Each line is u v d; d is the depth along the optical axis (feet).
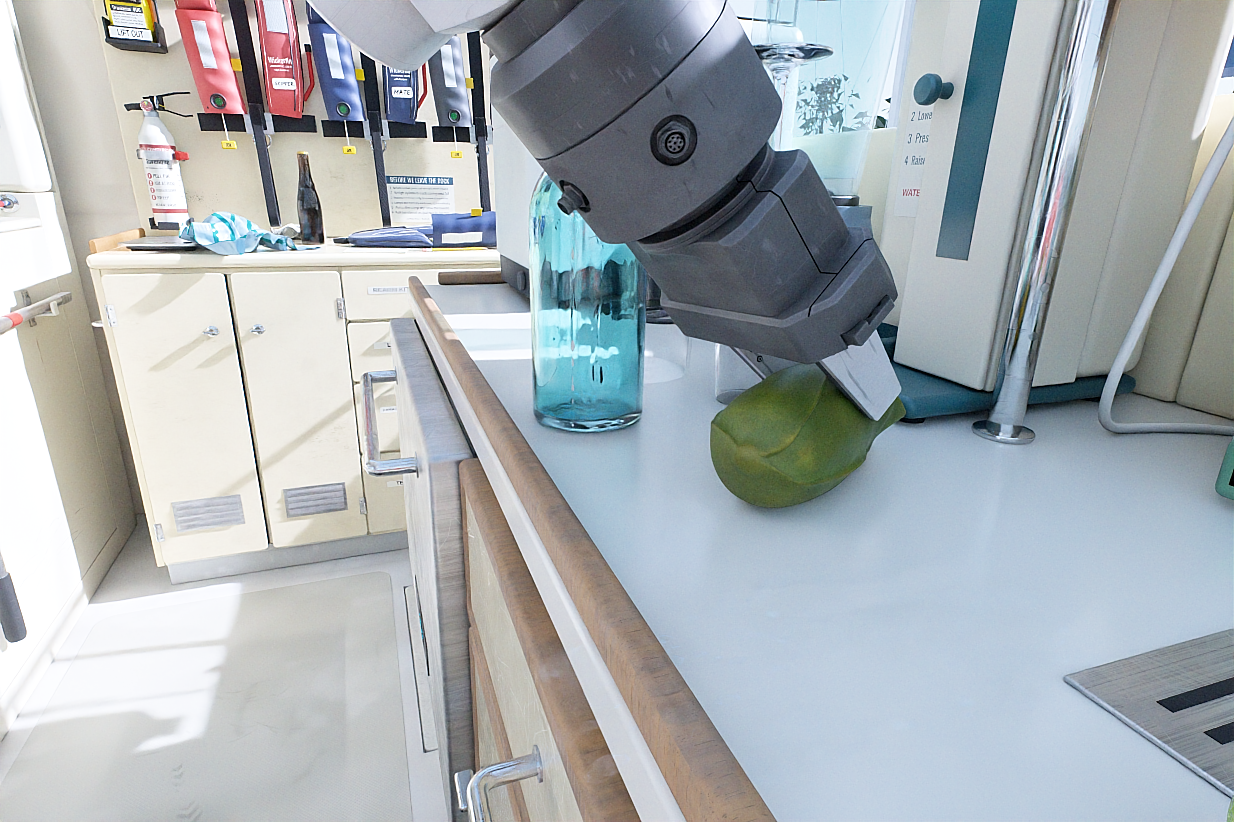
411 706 4.711
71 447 5.729
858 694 0.671
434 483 1.590
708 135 0.759
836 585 0.851
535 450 1.253
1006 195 1.325
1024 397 1.333
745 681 0.684
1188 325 1.558
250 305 5.402
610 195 0.806
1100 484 1.164
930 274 1.516
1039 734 0.629
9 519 4.700
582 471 1.167
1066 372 1.498
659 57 0.711
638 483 1.125
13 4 5.783
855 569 0.888
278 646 5.278
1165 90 1.346
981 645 0.748
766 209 0.823
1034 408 1.559
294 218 6.699
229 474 5.733
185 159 6.018
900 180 1.833
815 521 1.012
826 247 0.880
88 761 4.252
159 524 5.664
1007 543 0.963
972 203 1.396
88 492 5.968
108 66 5.894
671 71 0.723
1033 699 0.672
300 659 5.141
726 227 0.839
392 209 6.972
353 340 5.744
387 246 6.015
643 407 1.507
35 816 3.900
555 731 0.827
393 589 6.031
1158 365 1.619
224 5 6.031
